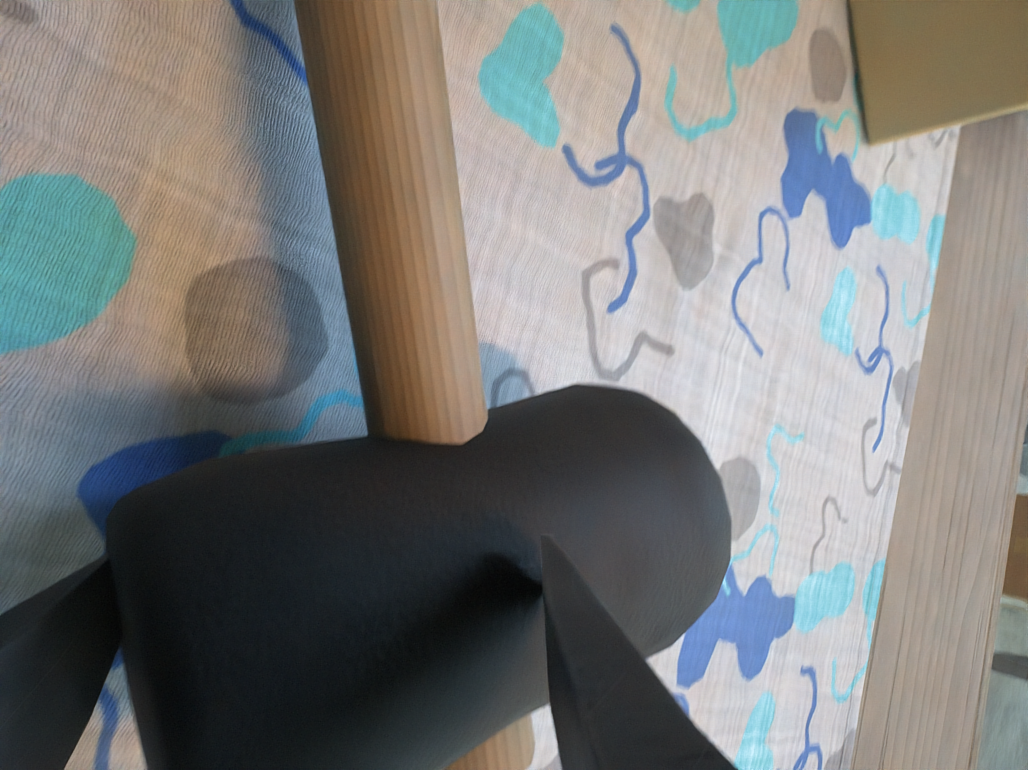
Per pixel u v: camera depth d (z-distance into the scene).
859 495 0.277
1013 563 1.903
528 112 0.165
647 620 0.111
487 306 0.160
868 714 0.292
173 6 0.117
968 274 0.343
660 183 0.195
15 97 0.104
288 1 0.129
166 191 0.117
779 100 0.231
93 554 0.113
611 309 0.185
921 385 0.313
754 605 0.233
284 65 0.129
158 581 0.075
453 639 0.087
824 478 0.259
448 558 0.090
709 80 0.207
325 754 0.076
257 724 0.072
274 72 0.128
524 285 0.166
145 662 0.073
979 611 0.369
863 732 0.290
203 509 0.082
